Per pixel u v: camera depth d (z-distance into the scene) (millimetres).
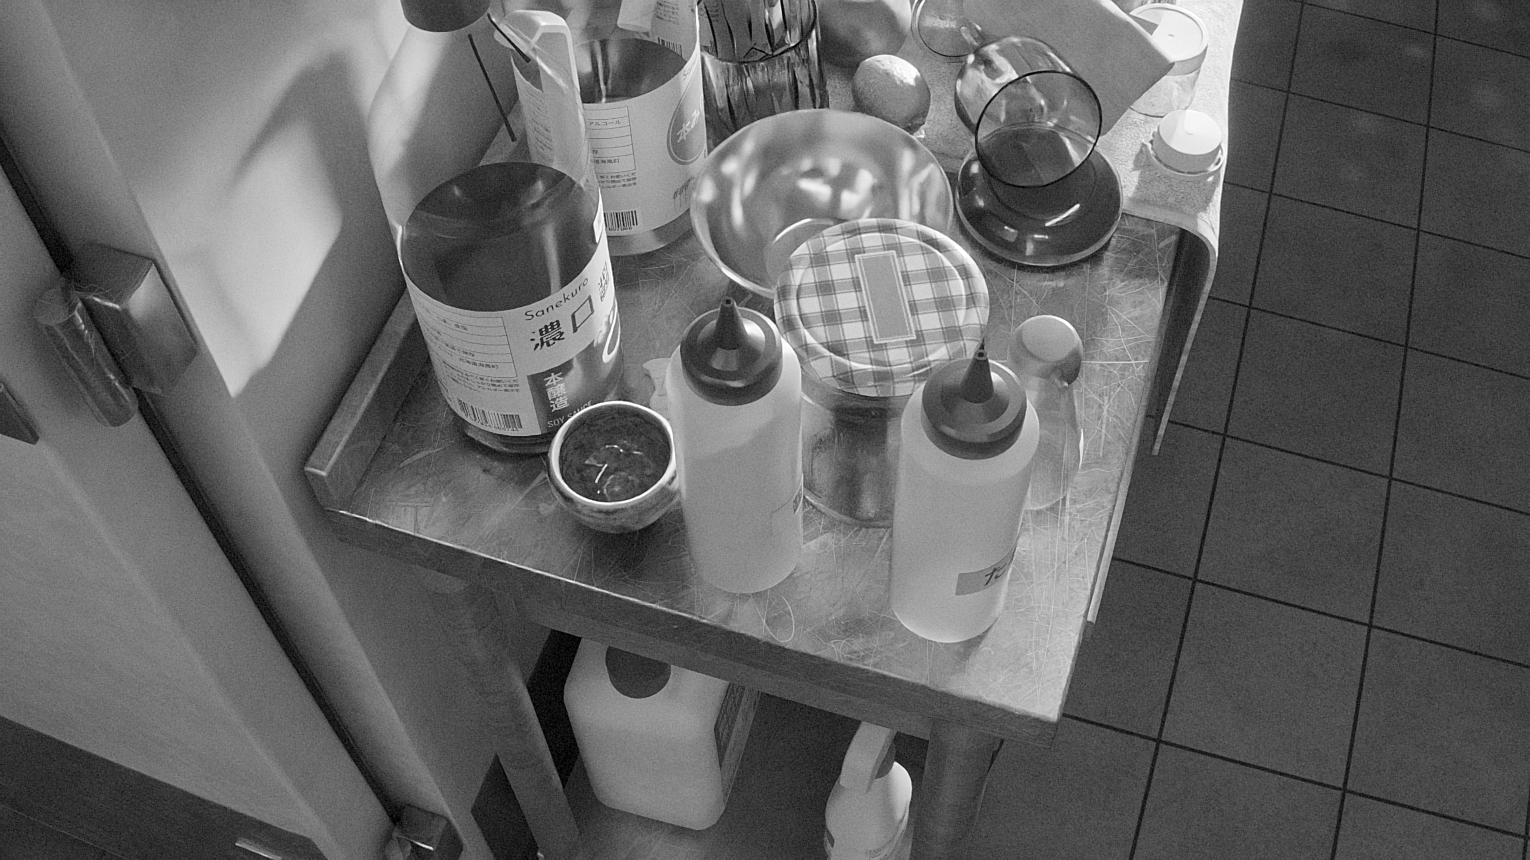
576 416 859
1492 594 1707
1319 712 1639
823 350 753
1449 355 1896
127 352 708
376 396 892
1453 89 2158
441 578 942
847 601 846
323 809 1132
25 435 698
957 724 841
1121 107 985
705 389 712
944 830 1007
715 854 1379
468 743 1261
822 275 779
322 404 881
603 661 1232
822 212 995
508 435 885
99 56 613
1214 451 1831
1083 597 841
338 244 852
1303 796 1586
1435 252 1989
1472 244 1995
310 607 981
